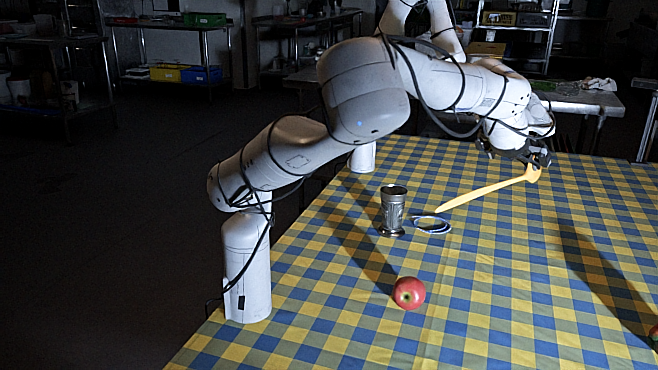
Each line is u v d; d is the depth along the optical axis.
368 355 0.913
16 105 4.765
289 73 6.498
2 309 2.319
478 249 1.274
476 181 1.698
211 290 2.480
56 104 4.605
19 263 2.686
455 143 2.084
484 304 1.060
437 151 1.985
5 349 2.074
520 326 0.994
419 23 6.568
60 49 7.199
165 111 5.677
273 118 5.461
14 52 6.891
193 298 2.417
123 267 2.662
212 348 0.924
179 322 2.249
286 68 6.842
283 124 0.682
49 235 2.975
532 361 0.904
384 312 1.030
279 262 1.204
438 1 1.365
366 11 9.750
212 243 2.912
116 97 6.282
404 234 1.343
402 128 5.167
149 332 2.184
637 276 1.168
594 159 1.921
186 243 2.908
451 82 0.644
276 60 7.111
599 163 1.880
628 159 1.897
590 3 8.025
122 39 6.363
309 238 1.316
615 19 8.412
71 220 3.158
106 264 2.688
